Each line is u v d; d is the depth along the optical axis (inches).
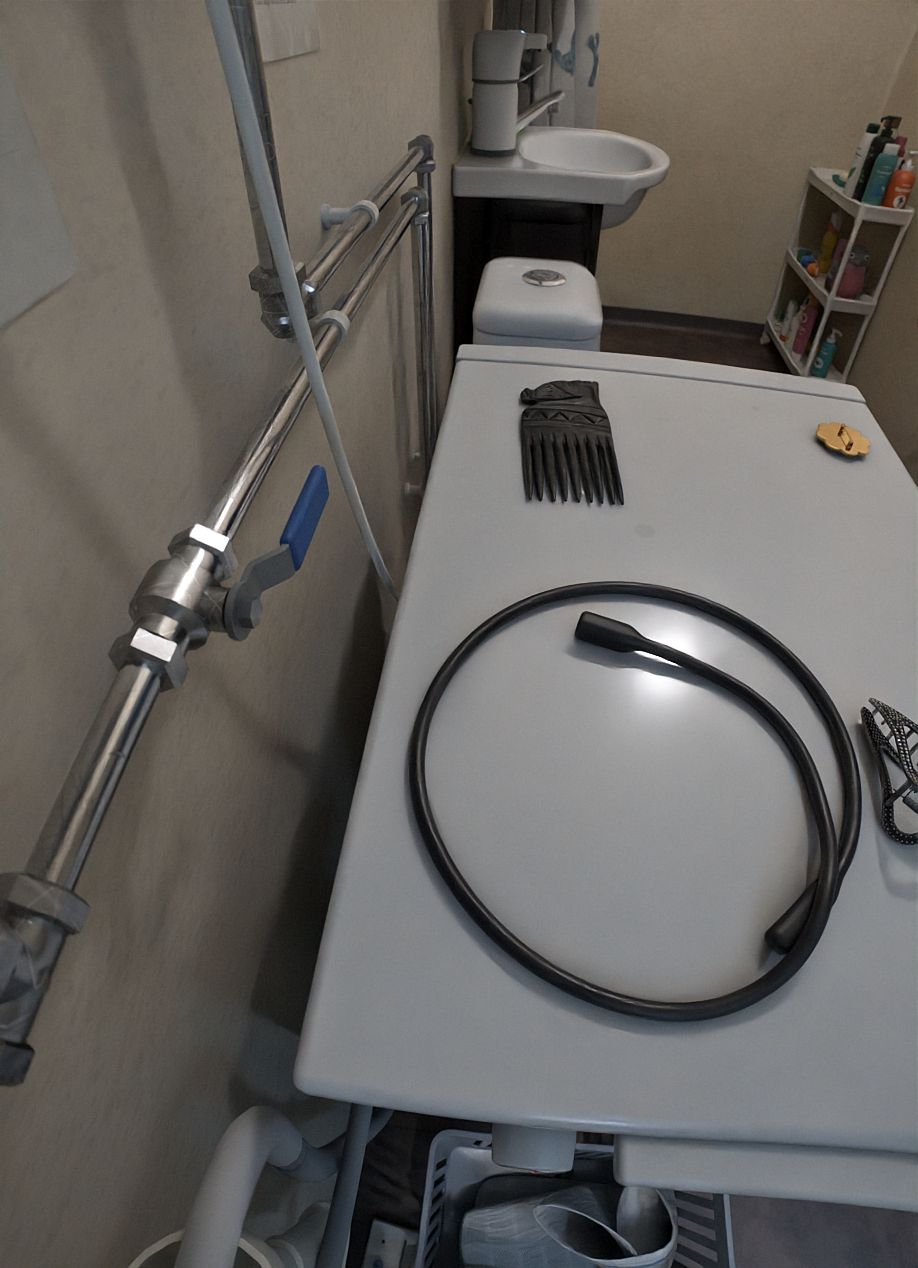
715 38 69.54
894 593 15.22
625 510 17.29
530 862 11.11
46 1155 7.66
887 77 69.46
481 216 41.25
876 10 65.12
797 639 14.28
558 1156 9.81
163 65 8.08
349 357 20.42
